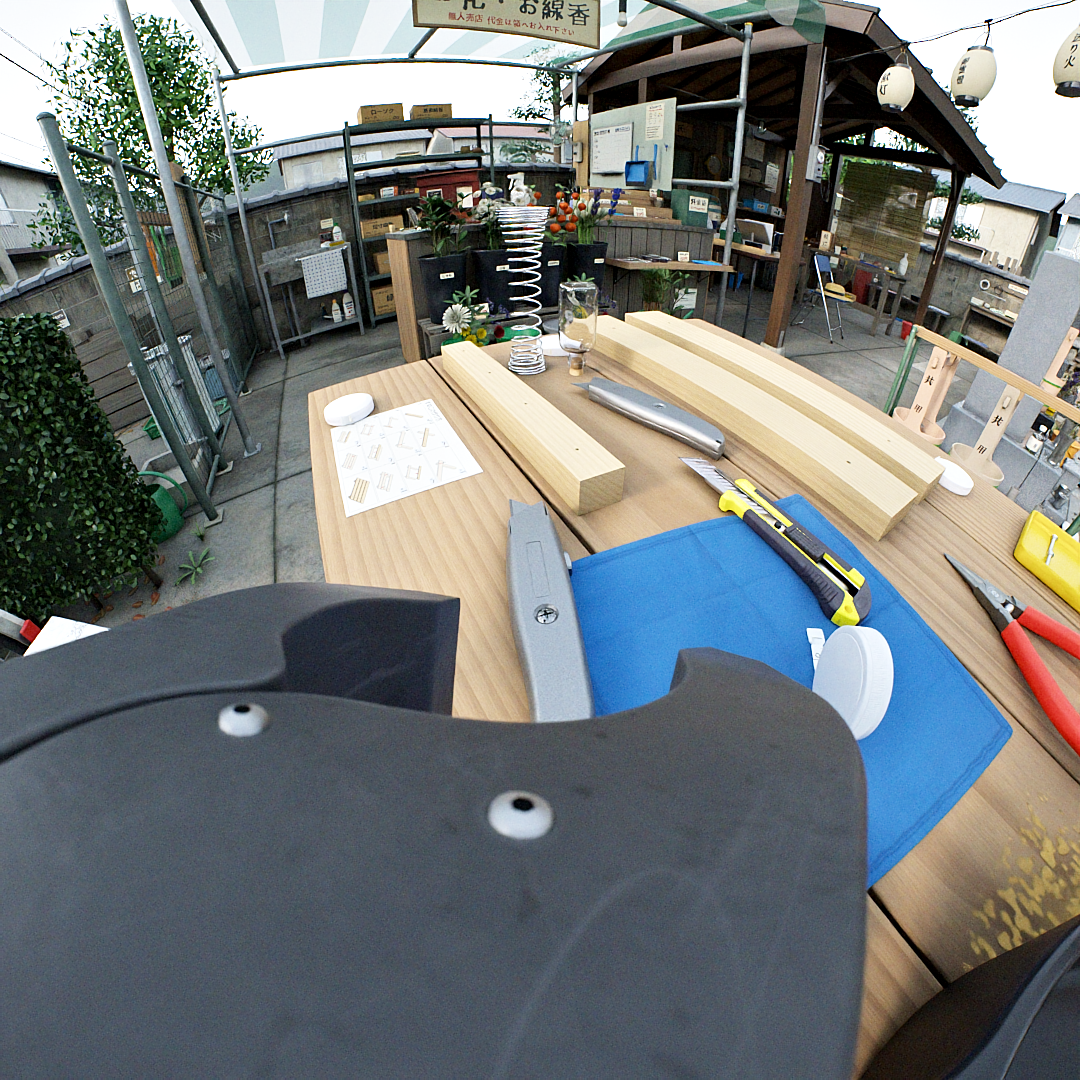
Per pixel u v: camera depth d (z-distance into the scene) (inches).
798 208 75.67
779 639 8.16
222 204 86.17
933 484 11.65
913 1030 2.35
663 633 8.42
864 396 93.13
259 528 55.47
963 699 6.44
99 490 32.43
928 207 112.90
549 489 11.93
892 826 4.95
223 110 67.60
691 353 17.85
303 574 49.05
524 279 81.55
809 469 11.94
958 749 5.67
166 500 51.92
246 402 91.28
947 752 5.69
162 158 33.95
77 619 40.48
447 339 71.38
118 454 39.75
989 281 144.16
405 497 11.75
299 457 69.37
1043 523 10.33
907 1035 2.35
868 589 8.44
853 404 17.28
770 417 13.49
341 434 14.55
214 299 76.33
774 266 184.39
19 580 29.75
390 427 14.72
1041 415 58.73
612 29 66.31
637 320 22.03
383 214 117.32
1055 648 6.89
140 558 40.00
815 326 146.09
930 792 5.21
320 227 109.69
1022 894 3.44
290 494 61.33
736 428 14.24
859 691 5.39
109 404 84.52
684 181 91.96
